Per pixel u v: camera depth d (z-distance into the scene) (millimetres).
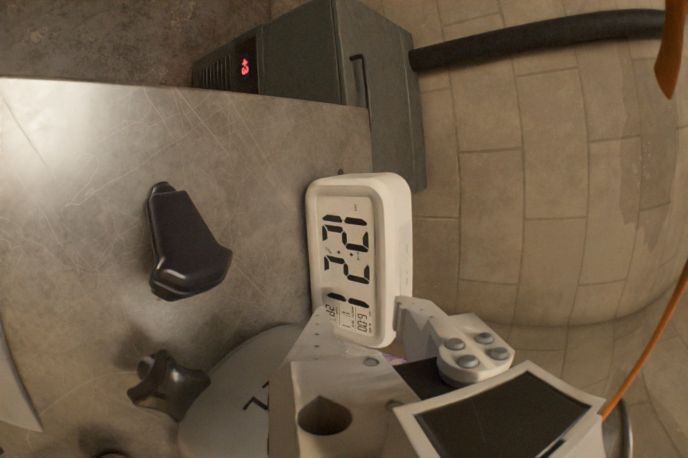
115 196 148
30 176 118
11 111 113
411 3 962
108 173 147
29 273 111
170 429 141
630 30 389
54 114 129
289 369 69
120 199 150
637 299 315
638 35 395
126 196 153
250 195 211
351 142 300
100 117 146
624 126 475
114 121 152
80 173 137
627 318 317
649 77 381
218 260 138
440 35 894
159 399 116
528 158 704
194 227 144
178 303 165
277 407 57
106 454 102
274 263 220
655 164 369
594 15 474
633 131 449
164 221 138
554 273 612
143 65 1033
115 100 153
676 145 267
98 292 134
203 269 131
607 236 496
